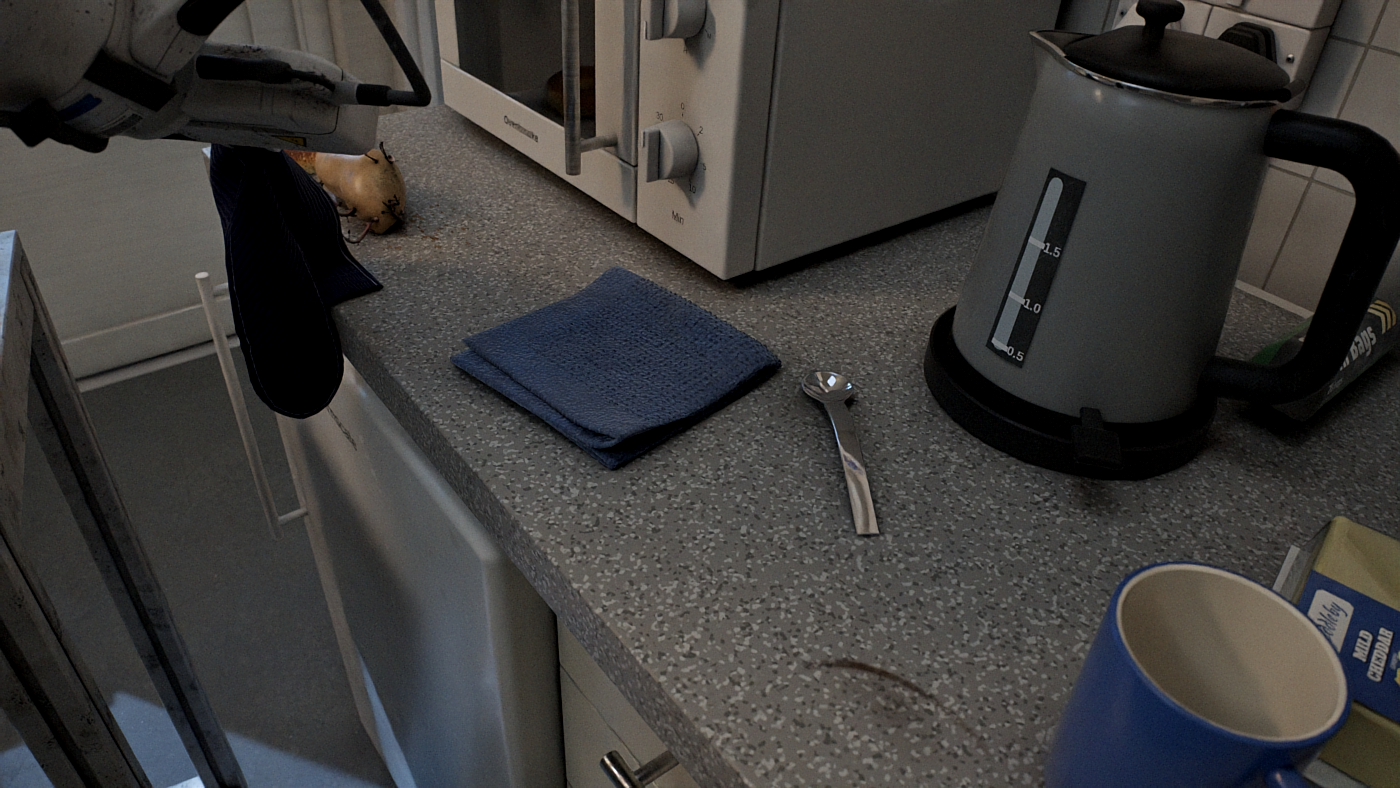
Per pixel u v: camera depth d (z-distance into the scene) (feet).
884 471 1.695
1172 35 1.563
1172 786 0.963
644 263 2.316
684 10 1.857
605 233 2.444
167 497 5.746
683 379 1.830
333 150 1.618
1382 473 1.771
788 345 2.035
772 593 1.435
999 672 1.330
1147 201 1.480
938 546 1.540
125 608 3.019
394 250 2.302
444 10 2.856
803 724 1.242
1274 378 1.601
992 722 1.259
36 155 5.830
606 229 2.464
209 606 5.056
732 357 1.880
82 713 1.800
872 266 2.374
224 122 1.529
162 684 3.261
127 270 6.548
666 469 1.666
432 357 1.919
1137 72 1.416
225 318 7.151
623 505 1.581
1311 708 1.002
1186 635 1.146
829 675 1.311
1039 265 1.621
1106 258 1.543
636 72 2.165
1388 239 1.394
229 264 1.878
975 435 1.801
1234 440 1.835
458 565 1.933
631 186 2.335
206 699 3.503
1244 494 1.695
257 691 4.627
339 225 2.162
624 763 1.570
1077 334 1.617
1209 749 0.913
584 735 2.063
